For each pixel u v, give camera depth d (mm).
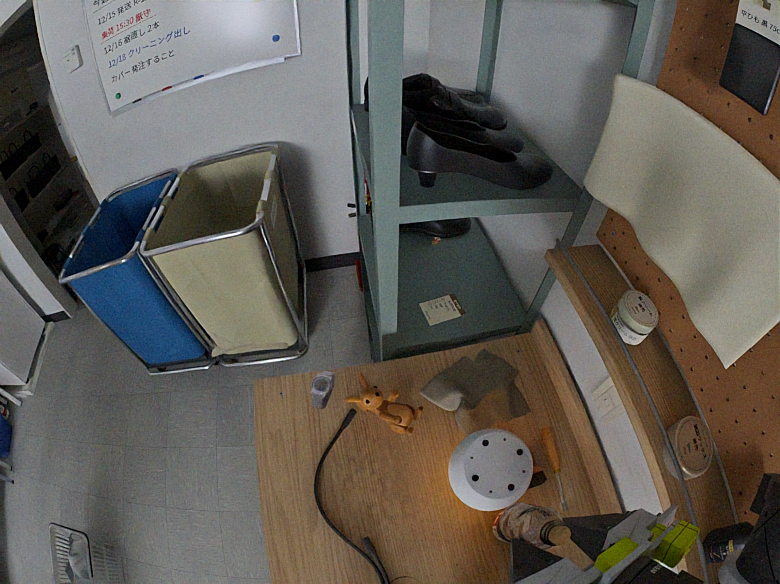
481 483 387
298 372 1523
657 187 255
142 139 1017
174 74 857
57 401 1202
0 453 729
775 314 134
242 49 889
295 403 597
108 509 912
